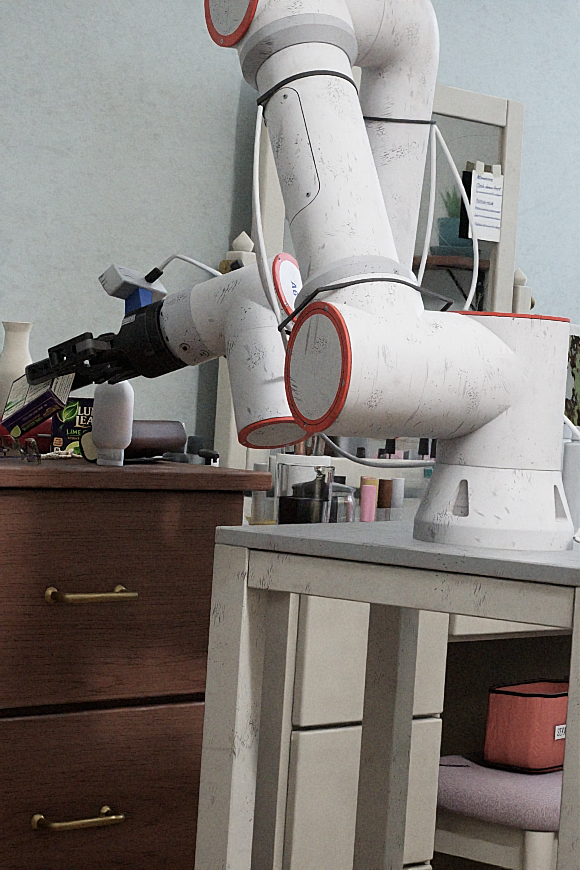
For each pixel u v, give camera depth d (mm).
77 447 2582
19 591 2277
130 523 2382
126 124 2967
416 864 2816
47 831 2325
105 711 2374
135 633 2397
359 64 2157
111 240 2961
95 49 2919
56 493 2305
